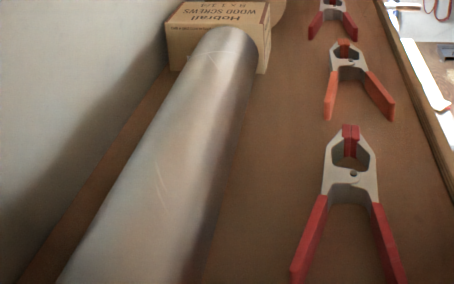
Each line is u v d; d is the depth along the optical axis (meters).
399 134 0.287
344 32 0.450
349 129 0.270
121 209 0.169
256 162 0.267
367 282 0.190
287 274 0.196
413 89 0.322
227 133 0.235
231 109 0.253
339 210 0.229
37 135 0.214
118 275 0.143
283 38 0.442
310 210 0.230
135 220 0.163
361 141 0.261
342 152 0.265
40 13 0.216
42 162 0.218
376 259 0.201
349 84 0.351
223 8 0.394
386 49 0.408
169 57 0.379
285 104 0.327
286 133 0.293
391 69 0.371
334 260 0.201
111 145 0.289
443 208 0.227
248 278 0.195
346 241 0.211
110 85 0.292
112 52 0.294
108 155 0.279
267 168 0.261
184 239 0.166
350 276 0.193
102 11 0.280
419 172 0.253
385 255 0.190
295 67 0.382
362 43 0.423
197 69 0.277
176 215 0.171
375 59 0.390
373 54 0.399
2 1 0.189
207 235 0.182
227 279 0.194
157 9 0.380
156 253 0.154
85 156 0.260
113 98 0.296
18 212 0.201
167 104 0.245
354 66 0.351
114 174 0.262
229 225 0.223
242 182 0.251
